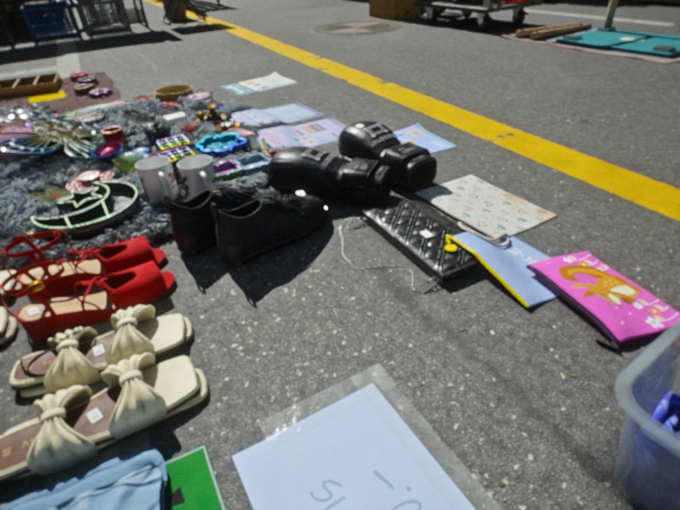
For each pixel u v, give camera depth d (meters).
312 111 1.703
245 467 0.545
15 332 0.762
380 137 1.172
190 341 0.728
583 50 2.316
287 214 0.912
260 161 1.278
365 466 0.540
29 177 1.255
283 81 2.108
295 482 0.528
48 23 3.527
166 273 0.868
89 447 0.553
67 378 0.638
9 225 1.034
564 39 2.469
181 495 0.520
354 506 0.502
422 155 1.107
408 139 1.414
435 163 1.118
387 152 1.121
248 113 1.676
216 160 1.294
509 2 2.732
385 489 0.516
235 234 0.854
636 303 0.737
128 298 0.774
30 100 2.032
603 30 2.597
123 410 0.560
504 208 1.026
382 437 0.570
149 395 0.576
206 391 0.633
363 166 1.047
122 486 0.503
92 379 0.657
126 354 0.654
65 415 0.570
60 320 0.733
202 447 0.570
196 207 0.898
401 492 0.512
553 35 2.648
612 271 0.816
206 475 0.539
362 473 0.533
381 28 3.241
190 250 0.919
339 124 1.565
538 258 0.865
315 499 0.511
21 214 1.060
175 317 0.746
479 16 2.913
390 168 1.066
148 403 0.571
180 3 4.229
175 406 0.612
